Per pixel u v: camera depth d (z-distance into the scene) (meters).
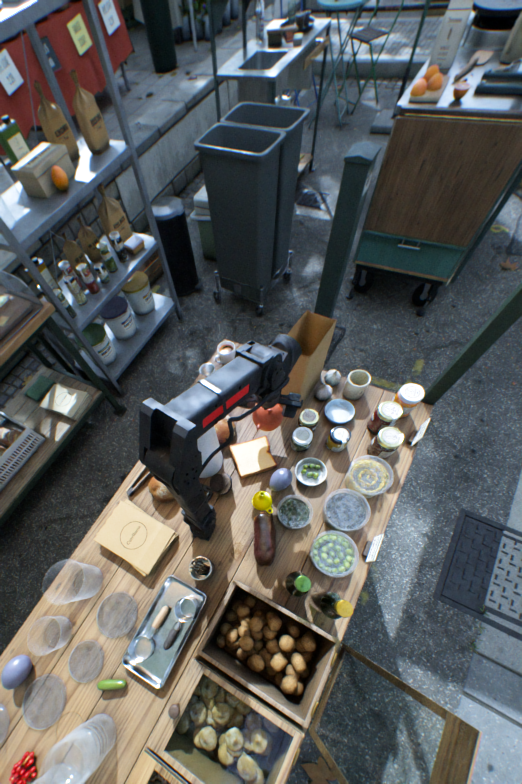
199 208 2.159
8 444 1.611
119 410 1.967
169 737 0.482
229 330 2.166
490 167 1.278
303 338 0.780
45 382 1.808
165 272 1.917
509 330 1.873
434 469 1.596
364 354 1.939
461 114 1.210
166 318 2.295
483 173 1.302
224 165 1.473
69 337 2.352
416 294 1.970
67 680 0.644
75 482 1.837
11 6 0.926
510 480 1.527
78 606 0.701
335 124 3.097
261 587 0.668
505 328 0.555
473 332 1.901
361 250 1.828
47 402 1.706
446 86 1.290
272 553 0.643
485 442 1.618
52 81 1.289
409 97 1.266
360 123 3.043
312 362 0.688
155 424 0.373
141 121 2.530
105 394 1.792
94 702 0.622
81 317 1.558
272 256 1.916
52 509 1.785
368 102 3.188
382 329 1.999
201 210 2.164
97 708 0.617
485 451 1.600
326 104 3.284
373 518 0.695
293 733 0.465
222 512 0.745
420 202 1.480
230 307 2.256
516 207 2.291
